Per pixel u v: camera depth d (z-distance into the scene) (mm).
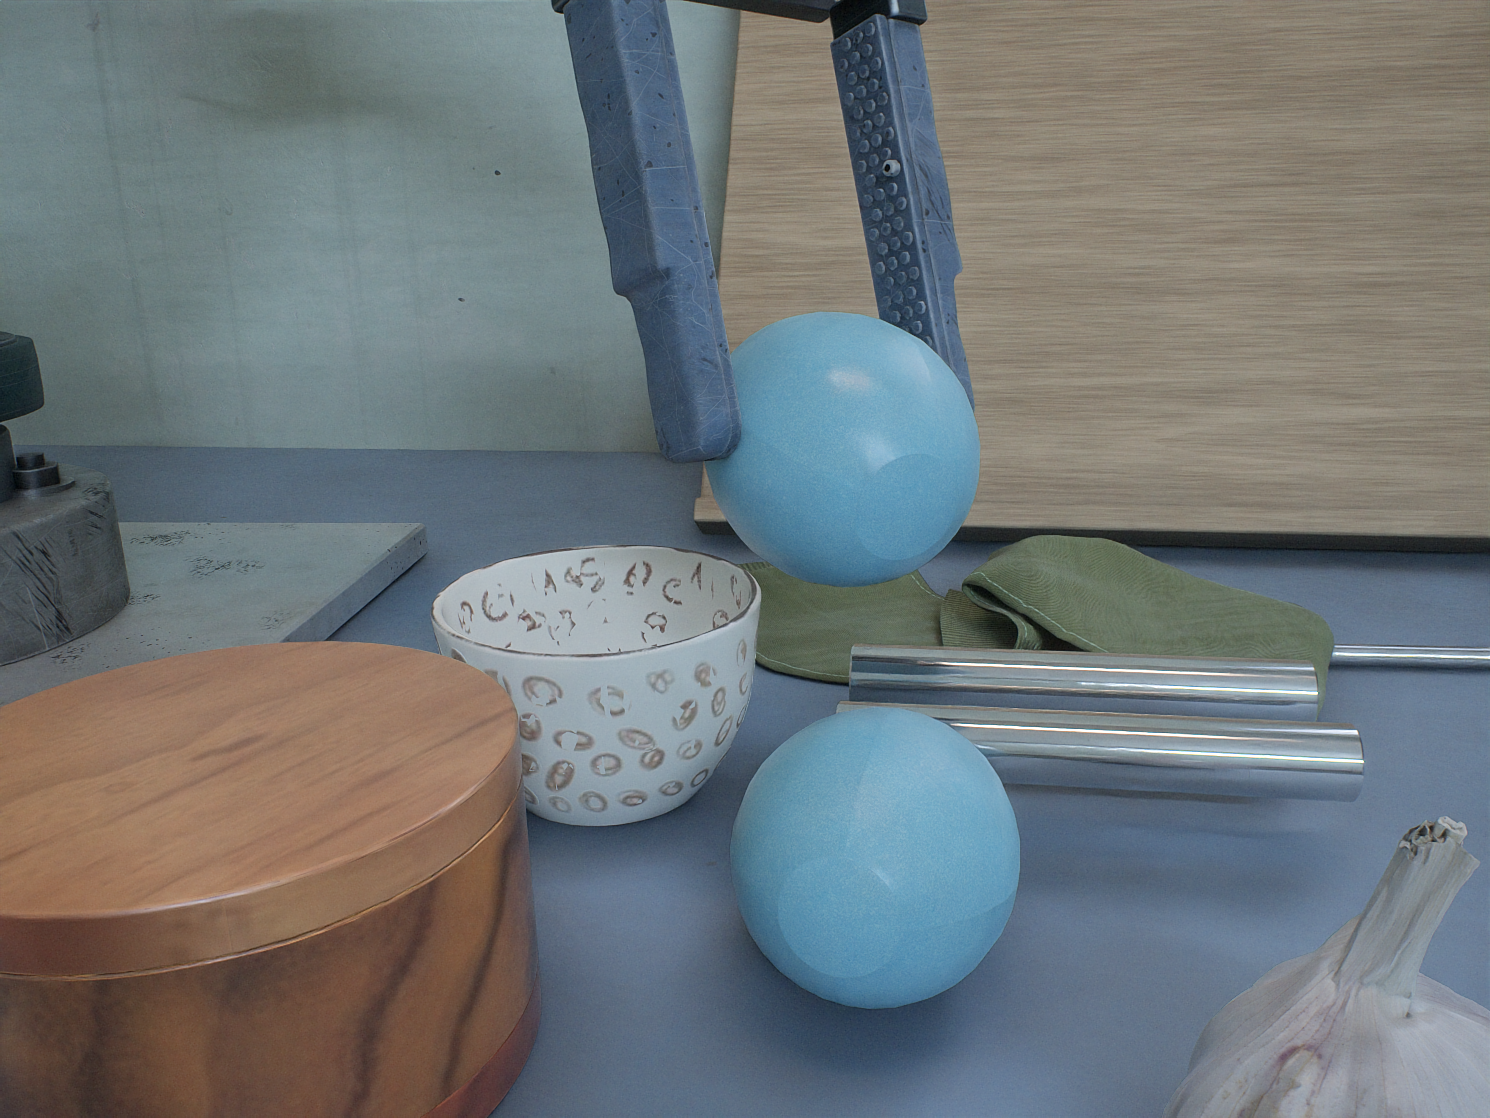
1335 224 588
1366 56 607
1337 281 580
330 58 790
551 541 611
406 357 838
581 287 805
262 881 193
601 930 294
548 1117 236
